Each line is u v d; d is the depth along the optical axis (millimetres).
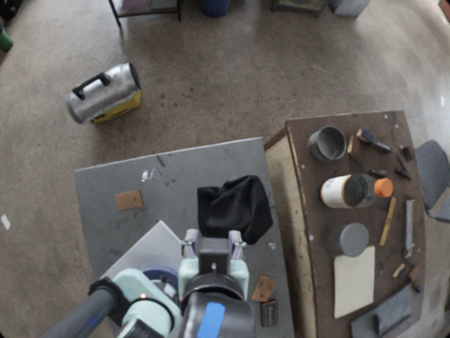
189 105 1660
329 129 616
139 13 1574
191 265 179
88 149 1547
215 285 144
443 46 2236
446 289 1701
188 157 707
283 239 847
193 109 1659
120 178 679
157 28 1725
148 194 681
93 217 654
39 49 1601
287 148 683
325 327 578
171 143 1613
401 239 640
